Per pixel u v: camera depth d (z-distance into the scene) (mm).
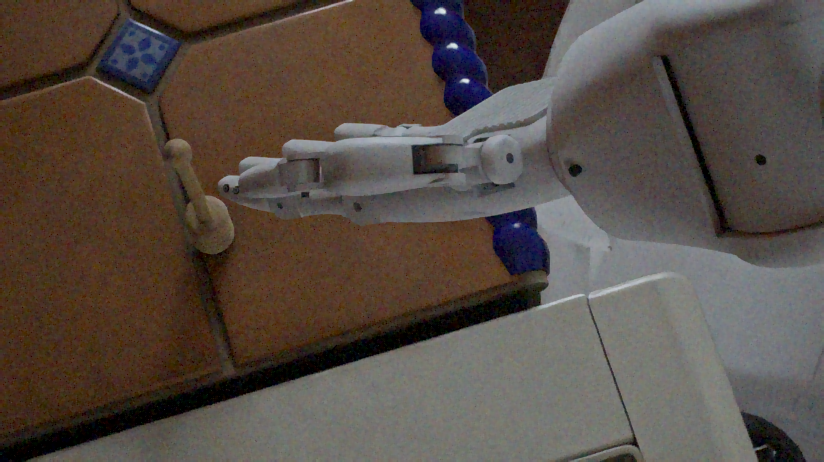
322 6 1008
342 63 996
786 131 682
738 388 1501
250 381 972
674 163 715
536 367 951
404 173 745
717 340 1504
